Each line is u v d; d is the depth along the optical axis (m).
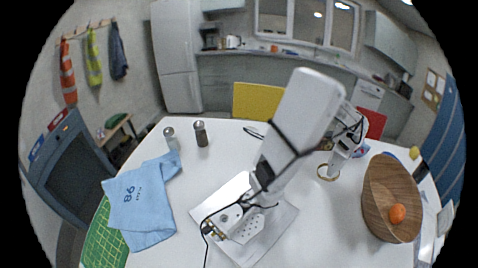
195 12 1.089
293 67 1.423
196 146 0.424
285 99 0.135
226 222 0.180
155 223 0.228
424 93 0.671
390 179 0.270
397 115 1.339
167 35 1.186
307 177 0.339
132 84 1.394
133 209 0.243
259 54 1.357
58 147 0.328
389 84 1.253
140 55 1.343
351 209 0.257
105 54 0.774
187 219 0.258
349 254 0.177
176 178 0.335
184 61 1.446
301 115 0.119
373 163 0.286
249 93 0.733
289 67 1.434
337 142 0.245
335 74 1.340
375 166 0.291
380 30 0.728
